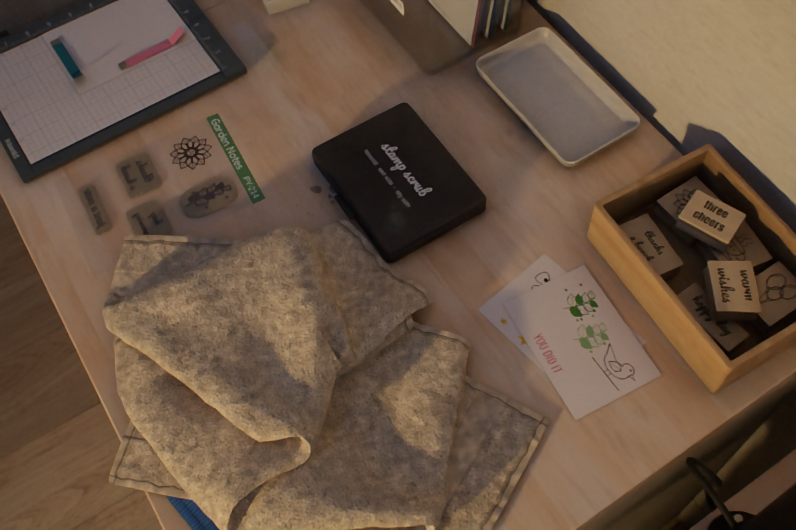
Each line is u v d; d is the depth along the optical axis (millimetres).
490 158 910
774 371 783
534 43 990
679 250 842
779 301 786
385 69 976
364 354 770
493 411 763
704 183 872
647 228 828
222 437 722
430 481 715
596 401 770
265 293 770
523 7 1023
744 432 996
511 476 733
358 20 1016
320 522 684
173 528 719
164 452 725
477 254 850
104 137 921
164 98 947
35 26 1003
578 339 801
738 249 814
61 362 1613
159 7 1018
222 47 981
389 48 992
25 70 971
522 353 795
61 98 949
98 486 1493
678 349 789
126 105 942
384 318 783
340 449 733
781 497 594
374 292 813
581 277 834
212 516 697
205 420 739
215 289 775
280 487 703
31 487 1493
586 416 764
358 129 904
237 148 921
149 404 744
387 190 864
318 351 738
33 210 884
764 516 623
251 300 771
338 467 718
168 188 896
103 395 780
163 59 976
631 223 831
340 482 708
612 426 759
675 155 909
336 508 689
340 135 900
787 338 749
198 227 871
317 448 729
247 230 868
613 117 933
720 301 760
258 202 886
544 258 846
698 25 802
